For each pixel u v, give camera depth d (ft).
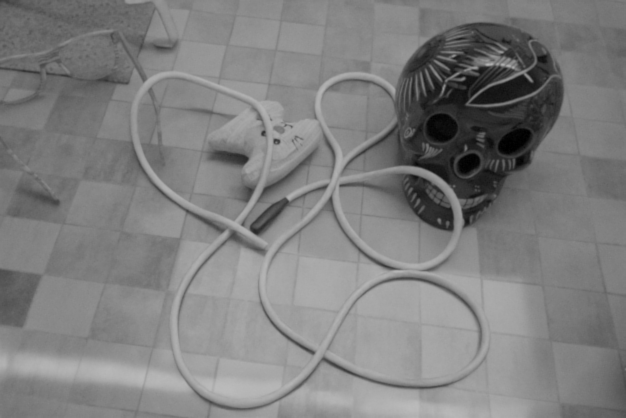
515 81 1.248
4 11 1.849
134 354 1.281
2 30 1.802
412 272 1.393
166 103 1.683
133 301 1.349
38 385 1.237
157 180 1.509
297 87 1.737
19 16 1.840
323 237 1.462
